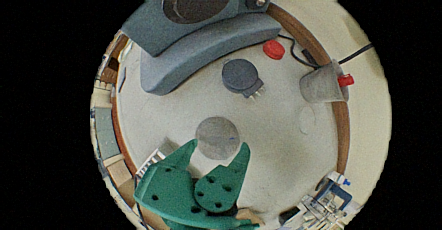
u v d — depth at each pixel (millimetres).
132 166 650
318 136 143
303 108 134
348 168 115
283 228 160
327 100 89
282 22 115
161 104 104
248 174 124
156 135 103
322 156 150
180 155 63
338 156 167
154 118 102
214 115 116
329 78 65
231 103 118
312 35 86
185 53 69
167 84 80
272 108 126
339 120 141
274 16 112
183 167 62
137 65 83
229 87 103
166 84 79
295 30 110
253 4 51
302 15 62
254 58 121
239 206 125
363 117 58
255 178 126
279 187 134
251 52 120
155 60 62
